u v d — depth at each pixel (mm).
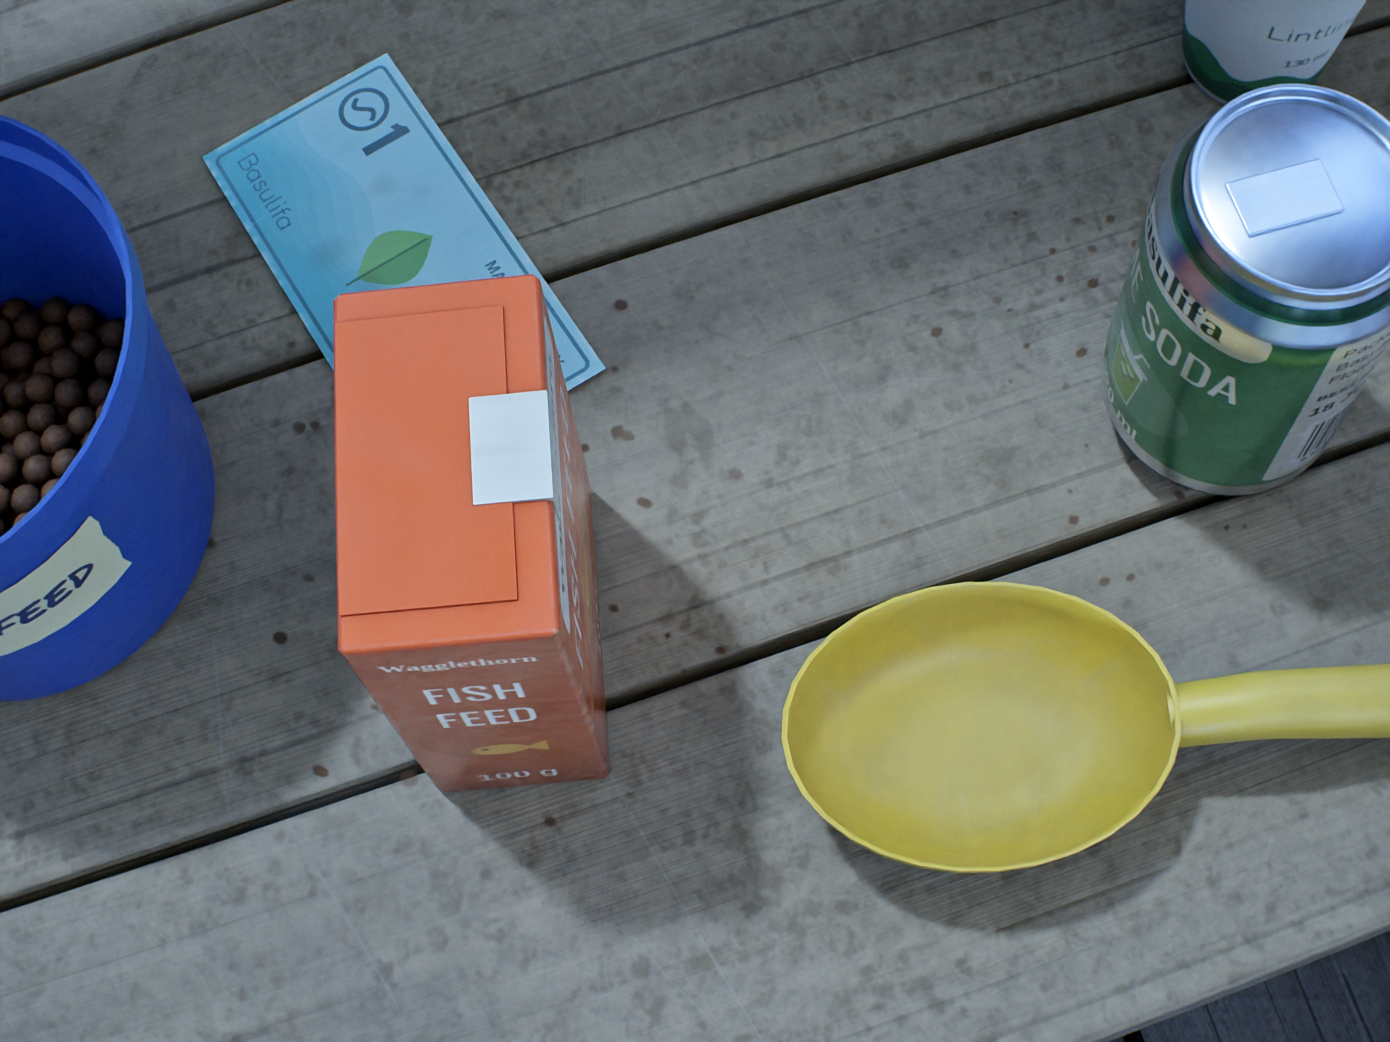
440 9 591
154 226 570
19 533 418
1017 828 485
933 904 487
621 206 562
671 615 518
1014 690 500
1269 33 516
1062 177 558
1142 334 467
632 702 523
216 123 581
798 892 490
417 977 488
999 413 533
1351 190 424
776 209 567
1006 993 478
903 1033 476
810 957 484
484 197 564
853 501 526
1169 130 561
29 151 465
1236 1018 1224
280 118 578
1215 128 432
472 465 402
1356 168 426
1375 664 480
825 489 528
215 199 571
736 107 572
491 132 574
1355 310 418
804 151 565
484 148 572
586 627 464
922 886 489
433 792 504
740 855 494
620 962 486
